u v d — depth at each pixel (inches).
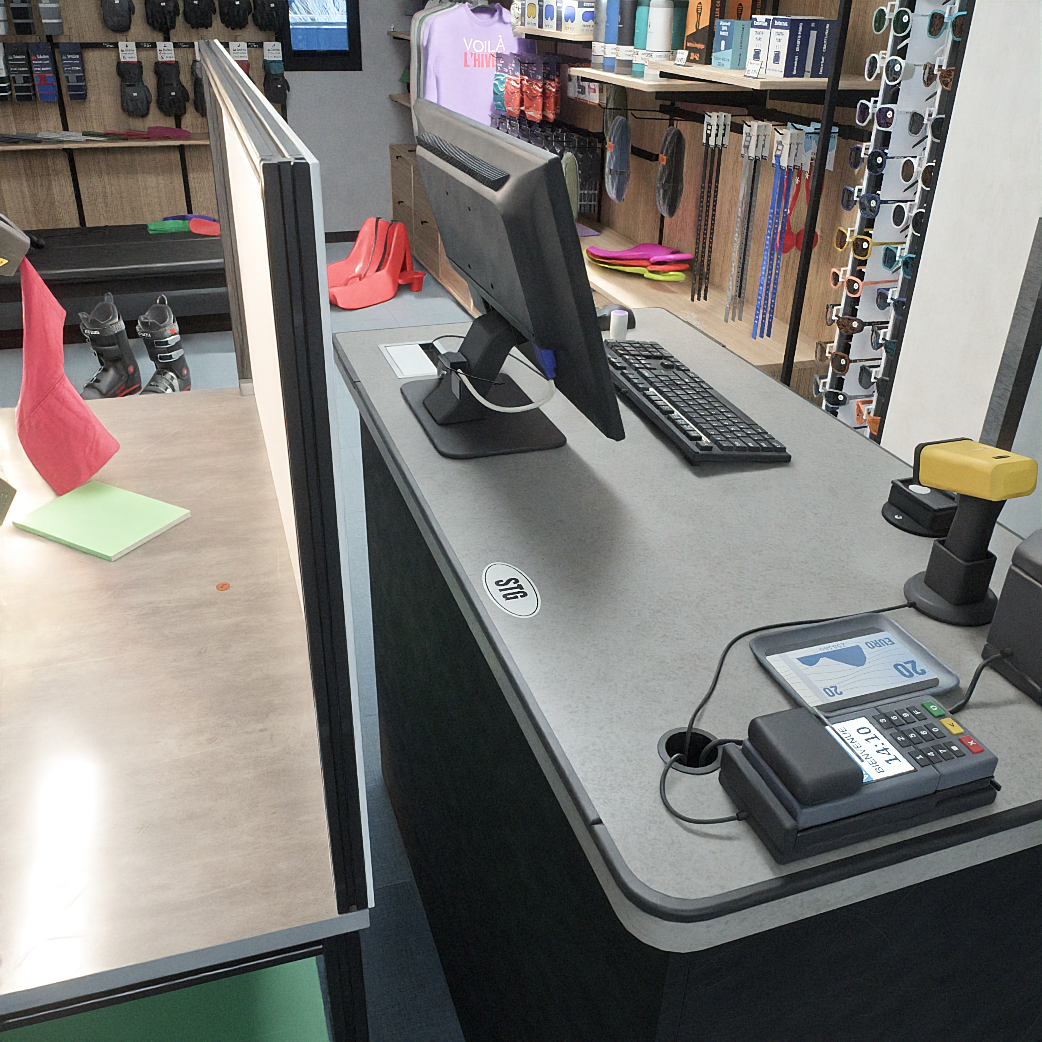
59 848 39.37
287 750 44.78
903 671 33.60
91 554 59.40
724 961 28.45
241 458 71.72
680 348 63.56
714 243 133.68
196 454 72.14
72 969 34.55
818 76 96.04
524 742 38.57
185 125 224.46
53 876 38.13
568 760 29.64
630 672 33.47
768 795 26.37
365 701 91.61
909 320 76.60
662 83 113.86
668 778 29.03
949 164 70.28
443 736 54.43
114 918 36.51
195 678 49.19
